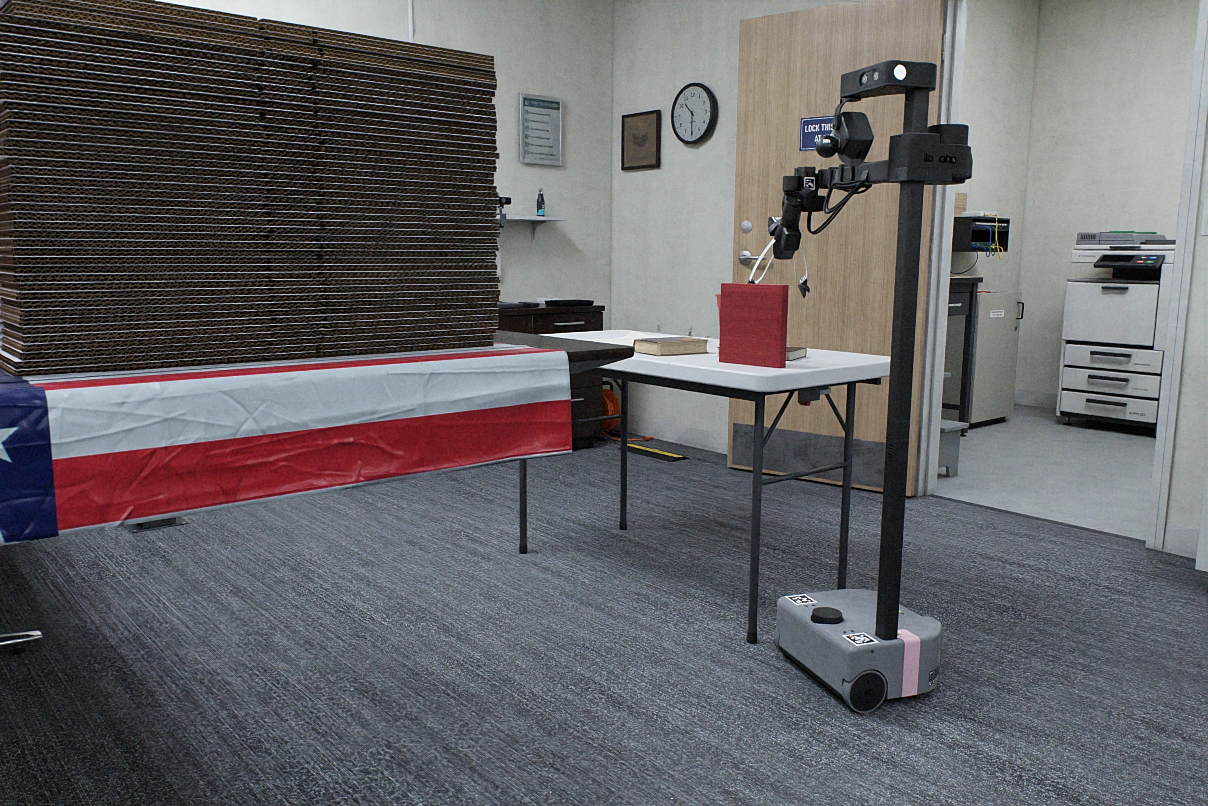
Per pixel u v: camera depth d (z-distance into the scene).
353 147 0.930
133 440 0.742
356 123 0.929
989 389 5.678
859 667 2.117
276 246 0.894
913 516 3.756
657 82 5.031
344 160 0.931
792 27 4.089
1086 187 6.135
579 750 1.974
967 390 5.369
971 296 5.292
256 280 0.887
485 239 1.038
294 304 0.913
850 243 4.044
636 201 5.242
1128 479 4.406
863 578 3.034
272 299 0.897
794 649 2.341
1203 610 2.781
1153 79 5.778
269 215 0.887
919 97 1.967
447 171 1.003
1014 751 1.983
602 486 4.200
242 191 0.870
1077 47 6.096
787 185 2.379
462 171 1.014
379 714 2.121
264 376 0.806
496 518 3.684
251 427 0.800
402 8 4.442
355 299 0.950
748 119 4.268
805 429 4.277
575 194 5.226
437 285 1.008
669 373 2.519
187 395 0.764
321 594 2.857
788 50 4.112
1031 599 2.860
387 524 3.592
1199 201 3.155
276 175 0.887
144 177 0.811
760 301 2.413
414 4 4.479
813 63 4.050
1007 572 3.101
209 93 0.834
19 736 2.013
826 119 4.041
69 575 3.006
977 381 5.575
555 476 4.380
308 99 0.895
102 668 2.342
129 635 2.543
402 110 0.954
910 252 2.017
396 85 0.951
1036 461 4.776
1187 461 3.257
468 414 0.938
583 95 5.177
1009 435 5.460
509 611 2.733
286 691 2.228
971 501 3.992
